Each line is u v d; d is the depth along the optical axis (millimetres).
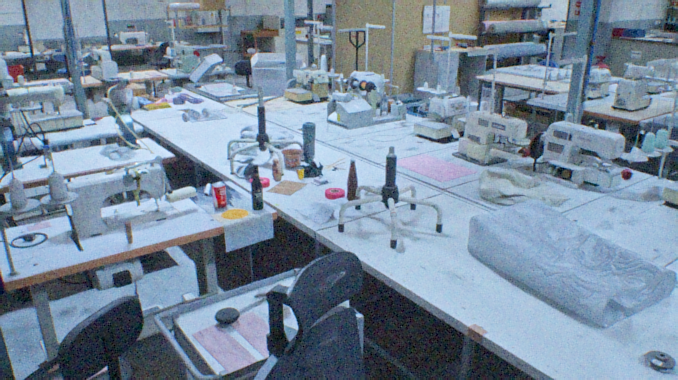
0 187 3029
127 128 3659
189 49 6906
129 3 10176
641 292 1941
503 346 1696
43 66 9063
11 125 3364
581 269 2086
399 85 8969
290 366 1259
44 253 2258
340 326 1420
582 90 3559
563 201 2800
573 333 1760
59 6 7393
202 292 2958
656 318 1838
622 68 10850
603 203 2790
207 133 4087
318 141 3894
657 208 2730
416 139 3919
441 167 3312
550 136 3089
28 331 3030
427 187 3028
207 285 2782
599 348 1685
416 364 2801
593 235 2429
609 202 2803
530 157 3233
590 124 6642
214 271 2772
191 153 3605
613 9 10603
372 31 8314
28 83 6234
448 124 3956
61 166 3385
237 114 4685
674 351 1669
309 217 2620
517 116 7152
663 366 1569
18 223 4403
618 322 1817
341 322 1423
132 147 3699
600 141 2840
